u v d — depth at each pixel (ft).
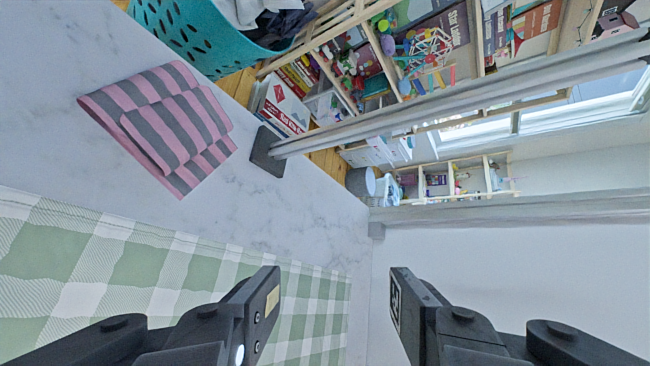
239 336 0.207
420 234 1.921
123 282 0.660
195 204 0.852
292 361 1.154
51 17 0.599
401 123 0.814
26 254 0.525
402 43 4.534
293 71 4.658
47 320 0.540
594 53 0.554
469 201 1.698
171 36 2.512
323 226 1.504
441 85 5.159
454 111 0.726
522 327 1.393
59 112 0.594
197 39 2.445
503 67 5.064
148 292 0.705
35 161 0.553
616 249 1.311
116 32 0.711
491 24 3.405
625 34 0.522
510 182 8.048
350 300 1.681
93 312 0.604
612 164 6.926
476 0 3.065
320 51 4.154
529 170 8.005
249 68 4.591
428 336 0.206
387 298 1.866
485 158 7.962
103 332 0.166
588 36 3.296
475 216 1.639
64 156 0.593
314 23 4.180
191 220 0.834
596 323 1.247
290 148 1.047
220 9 2.213
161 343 0.180
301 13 2.724
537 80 0.593
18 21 0.553
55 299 0.553
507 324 1.433
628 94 6.001
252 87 4.546
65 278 0.570
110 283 0.637
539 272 1.446
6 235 0.506
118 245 0.660
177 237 0.788
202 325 0.176
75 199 0.601
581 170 7.262
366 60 4.974
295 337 1.189
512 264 1.532
